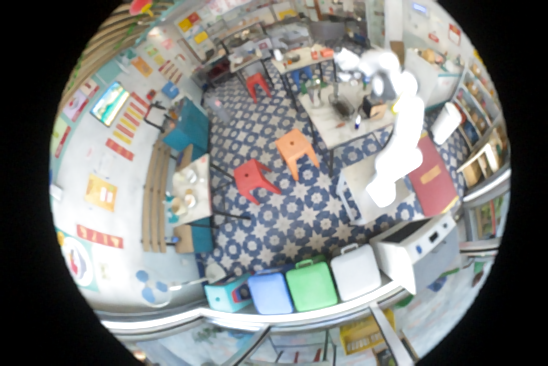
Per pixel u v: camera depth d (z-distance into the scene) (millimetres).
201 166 1242
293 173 1523
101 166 649
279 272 930
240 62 1953
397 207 1182
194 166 1283
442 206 906
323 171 1620
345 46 2559
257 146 2066
